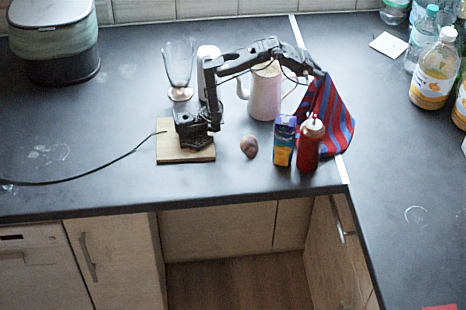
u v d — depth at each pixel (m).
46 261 1.589
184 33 1.842
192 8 1.856
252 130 1.572
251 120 1.597
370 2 1.931
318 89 1.460
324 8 1.927
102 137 1.541
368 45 1.830
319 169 1.490
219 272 2.307
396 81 1.722
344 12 1.944
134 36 1.827
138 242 1.562
